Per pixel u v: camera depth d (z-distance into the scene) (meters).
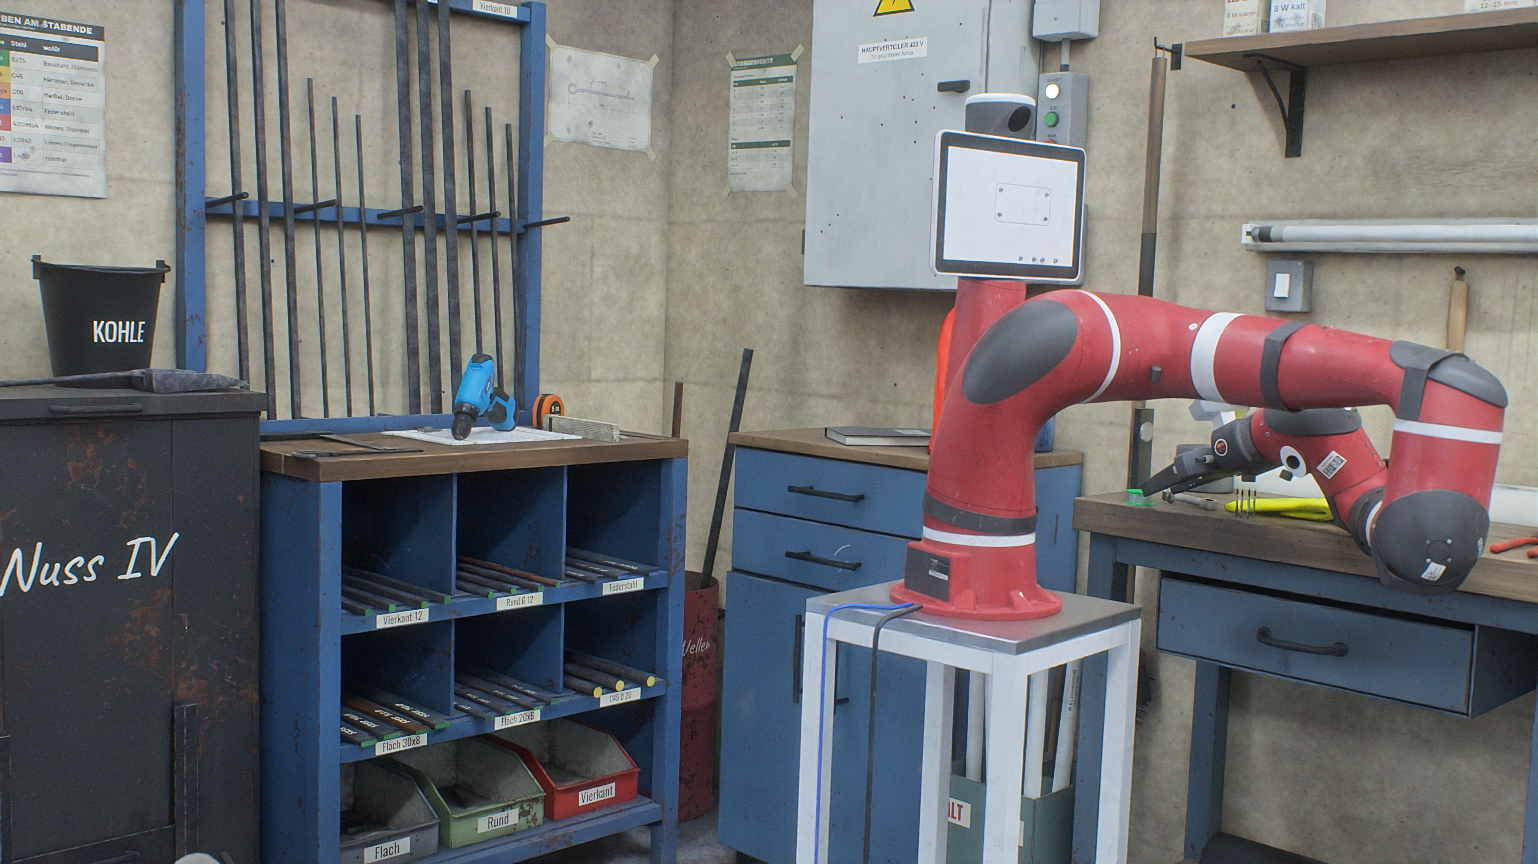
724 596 3.528
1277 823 2.572
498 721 2.729
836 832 2.800
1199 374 1.749
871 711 1.726
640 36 3.493
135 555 2.392
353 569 2.817
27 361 2.607
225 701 2.525
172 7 2.724
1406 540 1.542
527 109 3.248
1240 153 2.561
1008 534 1.772
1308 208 2.481
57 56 2.589
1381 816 2.443
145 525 2.400
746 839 2.974
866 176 2.907
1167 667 2.708
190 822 2.485
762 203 3.377
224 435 2.478
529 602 2.752
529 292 3.288
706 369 3.534
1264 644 2.119
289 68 2.893
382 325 3.089
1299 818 2.543
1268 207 2.530
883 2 2.856
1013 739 1.652
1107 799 1.874
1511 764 2.297
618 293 3.521
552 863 3.070
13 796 2.296
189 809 2.481
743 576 2.945
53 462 2.290
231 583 2.512
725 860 3.119
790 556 2.789
